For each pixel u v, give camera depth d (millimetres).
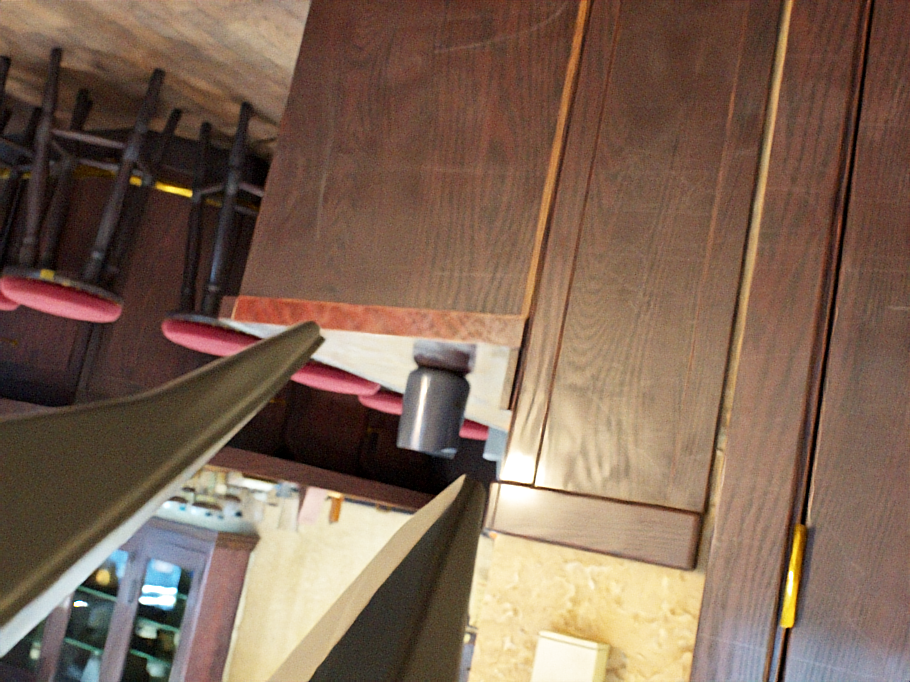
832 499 905
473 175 1211
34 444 72
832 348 937
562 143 1166
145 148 3351
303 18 2365
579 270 1080
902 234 931
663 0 1110
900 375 902
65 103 3277
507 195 1181
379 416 4163
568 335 1068
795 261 963
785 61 1017
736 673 899
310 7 1419
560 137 1164
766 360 954
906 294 916
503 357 1200
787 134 998
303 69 1395
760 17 1045
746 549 921
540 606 1018
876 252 938
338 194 1308
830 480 910
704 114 1053
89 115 3349
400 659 85
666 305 1022
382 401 3660
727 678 902
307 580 4711
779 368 946
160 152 3072
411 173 1258
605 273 1064
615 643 971
